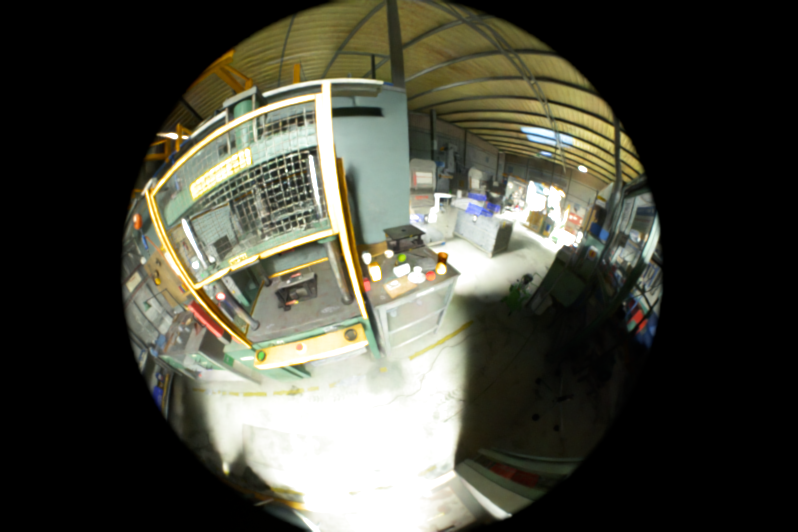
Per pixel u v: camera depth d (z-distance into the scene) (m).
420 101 3.434
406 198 1.234
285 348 0.571
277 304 0.743
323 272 1.004
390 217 1.284
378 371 1.145
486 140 6.380
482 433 0.516
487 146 6.983
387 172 1.027
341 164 0.422
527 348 1.035
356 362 1.217
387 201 1.183
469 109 3.305
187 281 0.180
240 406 0.492
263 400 0.677
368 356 1.274
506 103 1.839
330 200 0.379
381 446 0.559
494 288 1.896
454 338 1.367
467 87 1.848
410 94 2.905
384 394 0.959
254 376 0.853
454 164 7.236
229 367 0.532
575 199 3.855
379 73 1.624
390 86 0.533
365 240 1.313
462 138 6.179
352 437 0.611
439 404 0.838
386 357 1.264
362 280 0.773
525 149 5.080
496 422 0.554
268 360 0.490
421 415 0.778
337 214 0.405
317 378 1.034
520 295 1.264
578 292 0.694
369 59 0.990
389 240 1.228
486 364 1.053
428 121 5.047
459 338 1.357
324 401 0.855
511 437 0.371
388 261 1.078
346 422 0.721
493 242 2.365
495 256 2.625
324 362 1.138
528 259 2.496
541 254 2.679
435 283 0.865
